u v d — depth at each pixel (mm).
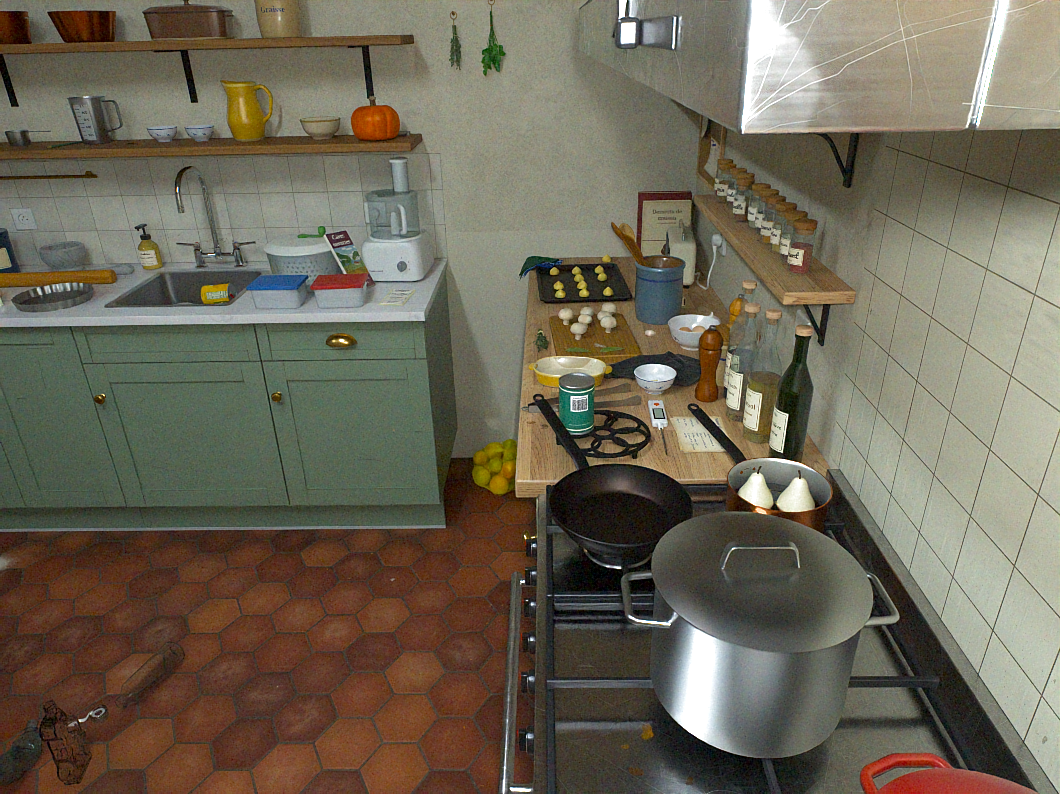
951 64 182
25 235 2849
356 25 2515
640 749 916
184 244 2783
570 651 1063
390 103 2622
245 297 2479
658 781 876
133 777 1876
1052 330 798
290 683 2139
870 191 1259
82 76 2601
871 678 951
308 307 2373
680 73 268
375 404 2507
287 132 2671
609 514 1279
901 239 1136
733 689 813
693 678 843
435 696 2085
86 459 2623
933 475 1050
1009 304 872
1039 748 828
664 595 847
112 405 2517
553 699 956
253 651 2254
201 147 2457
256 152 2461
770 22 179
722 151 2283
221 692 2115
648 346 2017
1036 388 826
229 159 2711
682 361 1895
